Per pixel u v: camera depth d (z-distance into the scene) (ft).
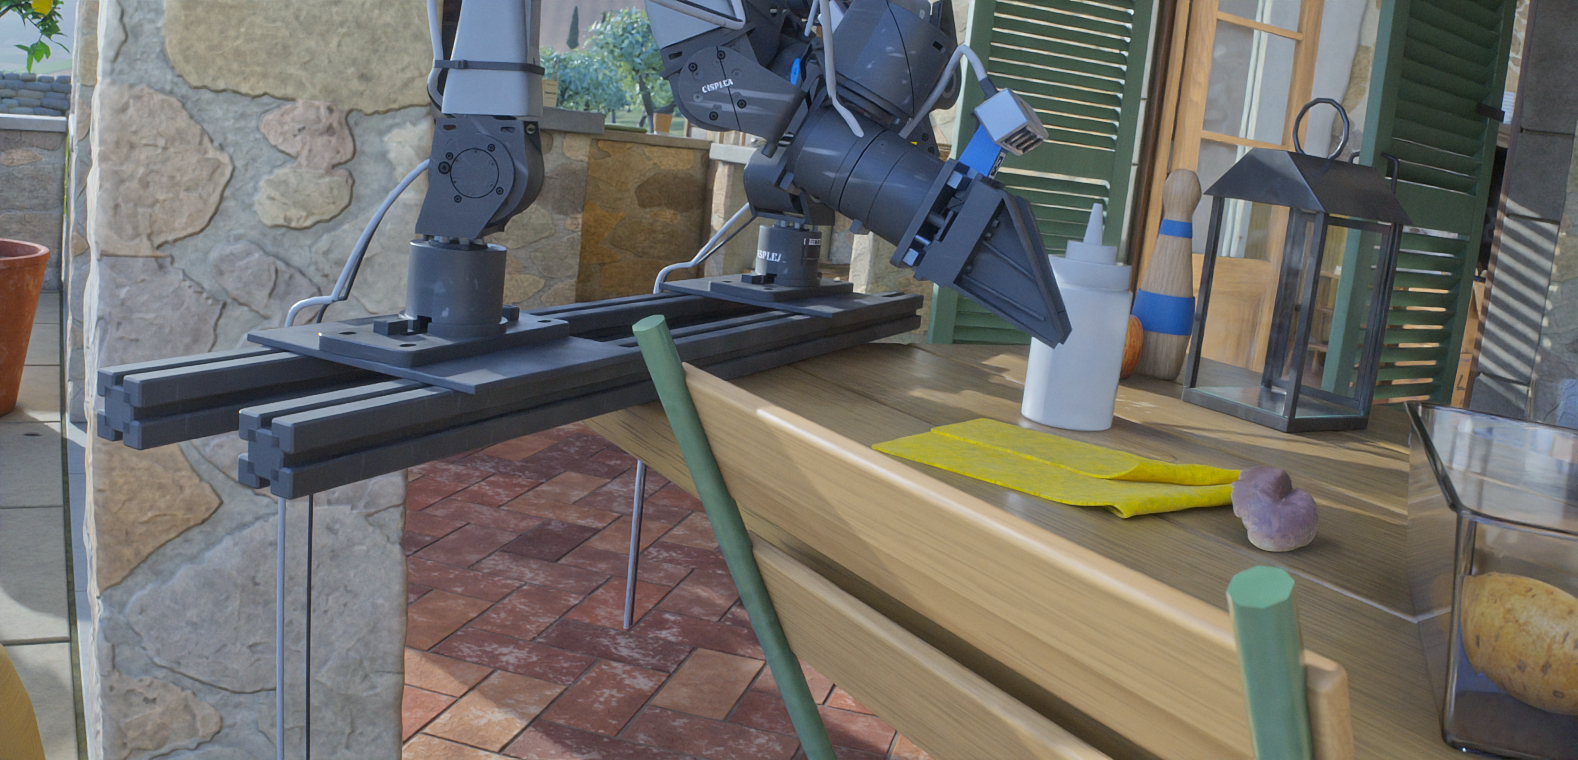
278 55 4.076
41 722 5.809
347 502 4.537
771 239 4.238
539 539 9.553
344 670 4.641
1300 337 3.639
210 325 4.159
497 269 2.709
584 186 17.141
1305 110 3.852
